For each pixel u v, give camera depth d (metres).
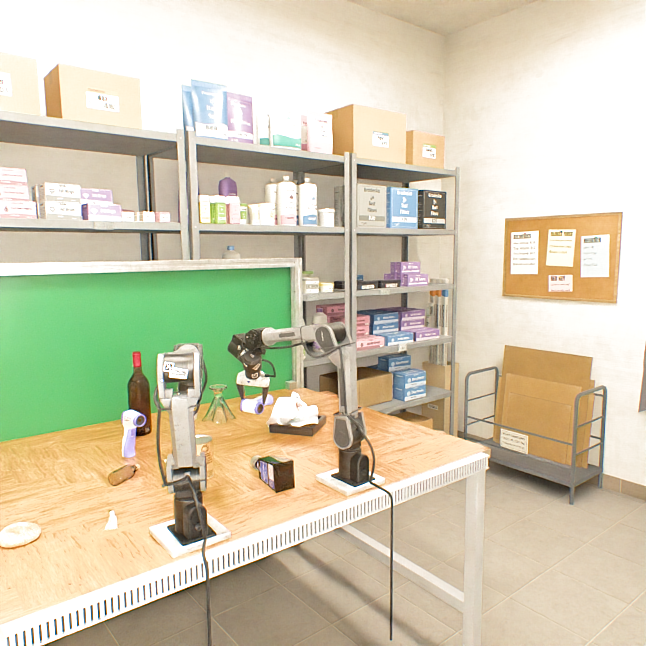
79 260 2.551
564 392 3.400
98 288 2.085
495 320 3.823
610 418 3.282
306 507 1.423
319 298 2.868
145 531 1.310
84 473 1.657
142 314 2.196
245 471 1.659
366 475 1.537
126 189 2.653
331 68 3.343
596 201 3.232
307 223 2.820
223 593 2.345
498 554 2.625
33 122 1.975
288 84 3.164
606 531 2.832
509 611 2.215
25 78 1.980
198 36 2.803
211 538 1.245
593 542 2.727
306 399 2.452
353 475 1.530
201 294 2.339
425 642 2.044
